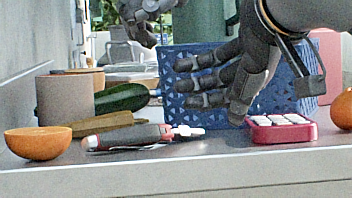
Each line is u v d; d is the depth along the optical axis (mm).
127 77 1743
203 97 874
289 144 926
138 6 838
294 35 731
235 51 865
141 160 860
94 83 1566
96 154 913
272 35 737
